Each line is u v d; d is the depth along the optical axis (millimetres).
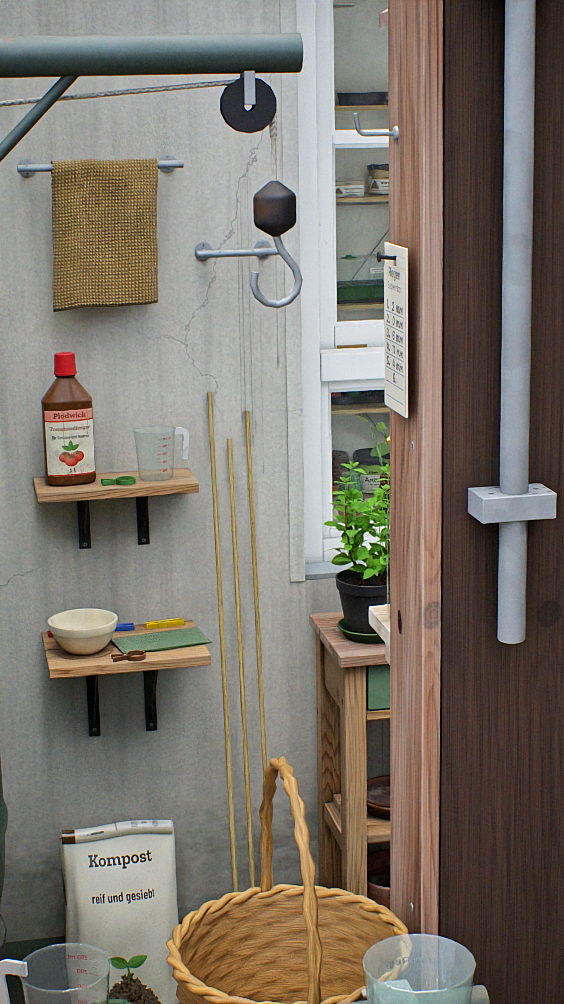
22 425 2920
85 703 3069
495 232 1207
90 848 3015
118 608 3038
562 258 1223
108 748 3100
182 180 2878
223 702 3033
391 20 1236
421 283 1206
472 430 1240
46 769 3083
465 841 1323
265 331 2974
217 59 1117
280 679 3141
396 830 1389
